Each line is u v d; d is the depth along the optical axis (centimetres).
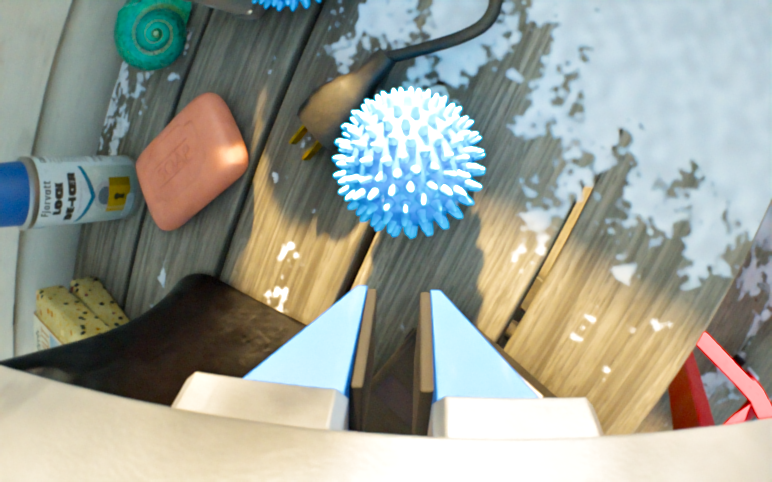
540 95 23.5
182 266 36.3
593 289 23.4
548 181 23.9
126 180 36.2
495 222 25.4
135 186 37.0
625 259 22.5
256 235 32.6
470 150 21.4
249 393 6.1
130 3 30.9
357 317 8.9
